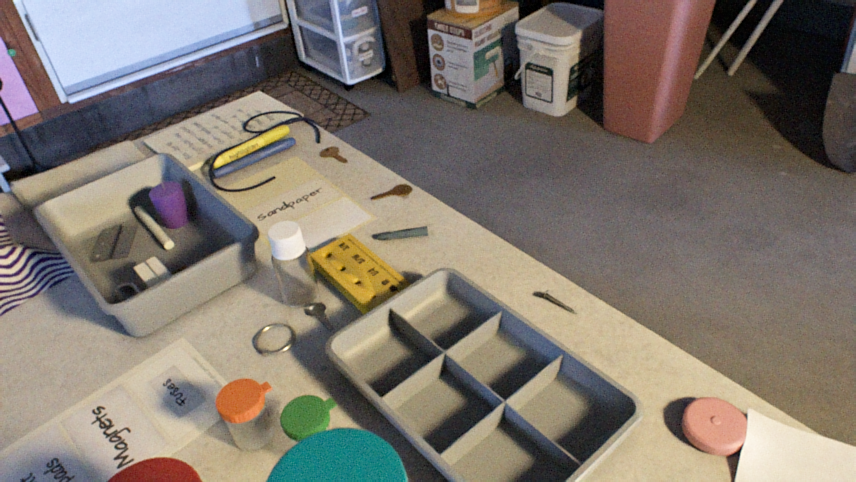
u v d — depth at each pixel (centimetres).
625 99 219.1
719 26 296.4
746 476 49.6
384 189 83.3
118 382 61.4
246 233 70.7
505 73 256.6
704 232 185.7
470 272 70.0
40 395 60.9
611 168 213.8
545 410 55.4
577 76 237.3
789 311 160.3
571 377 57.0
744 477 49.6
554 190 206.4
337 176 86.4
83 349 65.1
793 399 140.7
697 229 186.9
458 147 230.5
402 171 221.0
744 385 144.4
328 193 83.2
